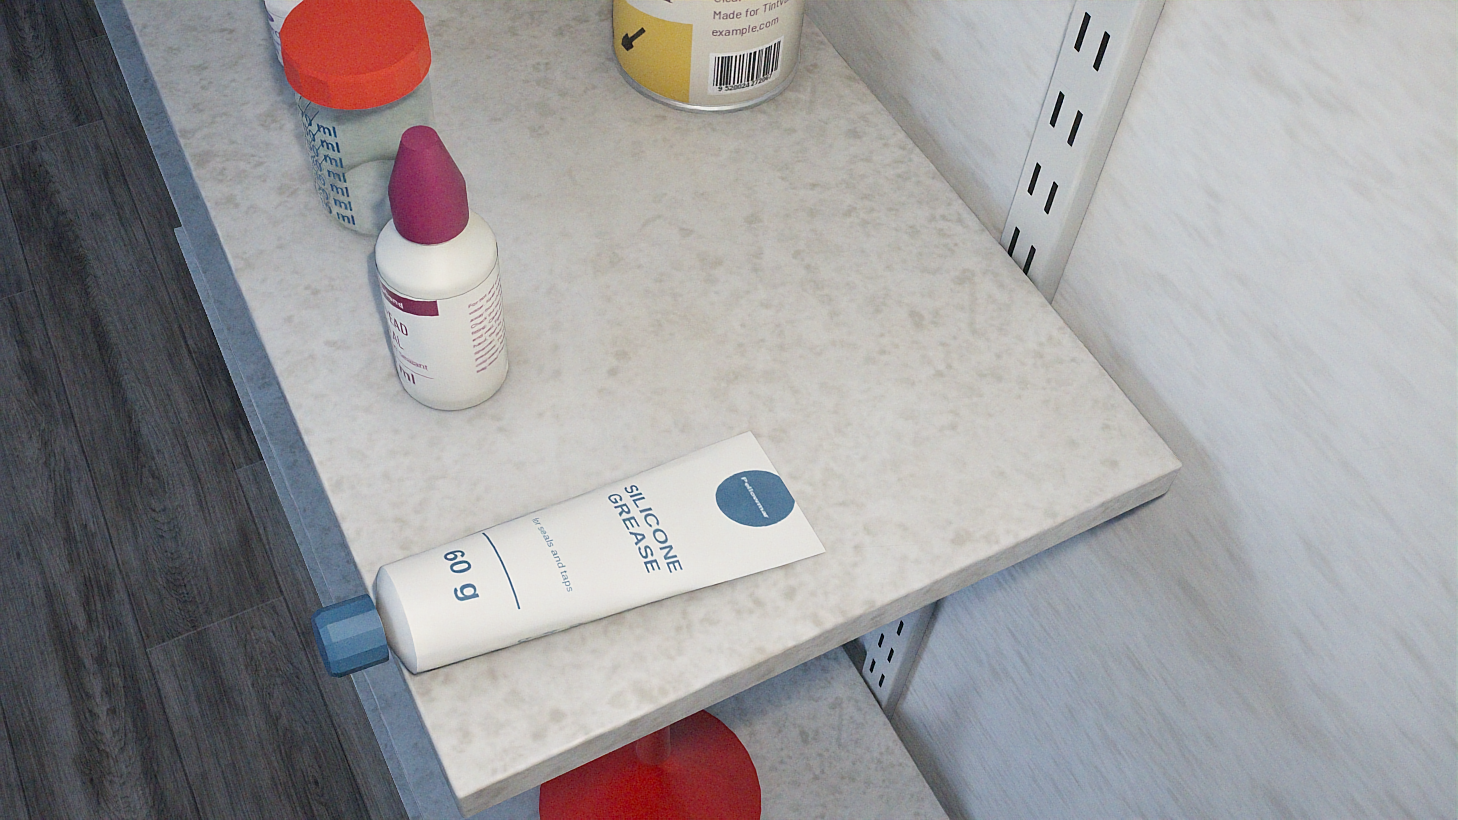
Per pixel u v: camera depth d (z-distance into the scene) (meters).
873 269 0.504
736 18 0.511
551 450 0.448
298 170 0.514
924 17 0.535
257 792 1.560
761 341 0.480
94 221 2.046
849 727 0.792
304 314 0.474
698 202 0.518
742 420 0.460
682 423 0.458
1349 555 0.426
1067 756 0.644
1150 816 0.594
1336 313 0.396
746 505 0.436
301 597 1.708
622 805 0.700
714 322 0.484
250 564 1.730
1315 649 0.457
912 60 0.554
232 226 0.496
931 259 0.509
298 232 0.496
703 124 0.543
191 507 1.772
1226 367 0.448
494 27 0.569
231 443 1.833
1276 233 0.407
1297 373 0.419
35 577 1.698
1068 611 0.597
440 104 0.540
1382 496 0.405
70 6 2.328
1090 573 0.569
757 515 0.434
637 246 0.503
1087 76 0.440
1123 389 0.504
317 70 0.435
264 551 1.742
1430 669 0.411
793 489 0.446
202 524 1.758
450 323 0.417
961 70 0.525
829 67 0.568
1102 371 0.483
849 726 0.792
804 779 0.772
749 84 0.540
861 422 0.463
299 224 0.498
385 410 0.453
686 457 0.444
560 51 0.563
